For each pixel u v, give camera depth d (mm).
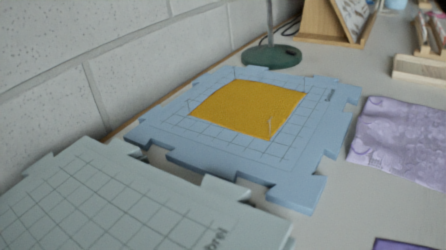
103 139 437
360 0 863
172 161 364
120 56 441
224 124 408
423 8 1055
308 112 407
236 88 505
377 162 301
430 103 403
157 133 411
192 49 591
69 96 380
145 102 513
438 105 395
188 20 558
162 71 532
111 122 456
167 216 230
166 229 218
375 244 222
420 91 441
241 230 210
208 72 620
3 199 264
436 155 298
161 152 389
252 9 768
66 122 384
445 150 304
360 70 541
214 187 255
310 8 722
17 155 327
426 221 229
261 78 530
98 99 427
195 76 610
